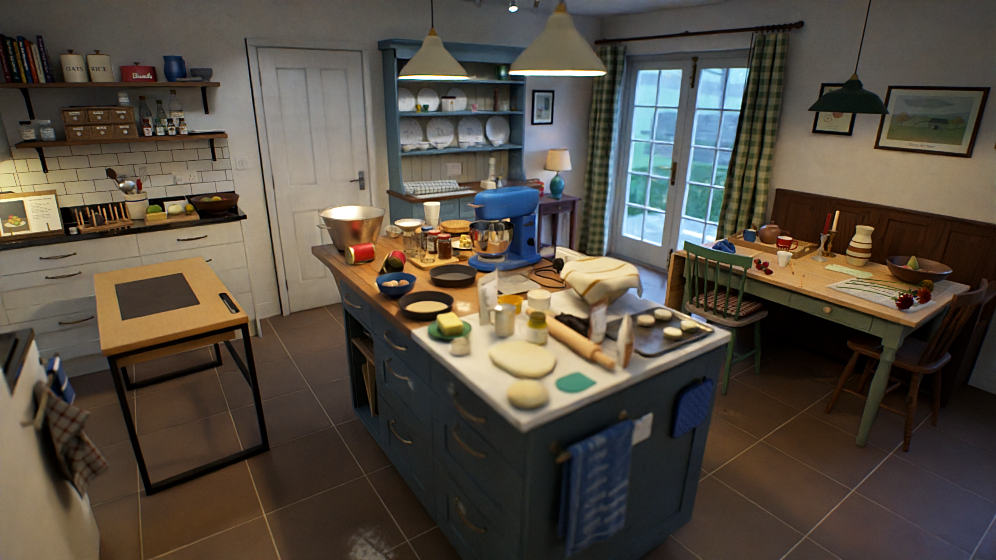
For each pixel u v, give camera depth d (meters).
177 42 3.181
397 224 2.469
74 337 3.022
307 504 2.188
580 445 1.335
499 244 2.247
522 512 1.390
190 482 2.295
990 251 2.908
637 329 1.747
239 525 2.071
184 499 2.196
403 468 2.154
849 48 3.351
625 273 1.894
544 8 4.499
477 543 1.688
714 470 2.414
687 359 1.609
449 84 4.304
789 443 2.600
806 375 3.242
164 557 1.913
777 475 2.378
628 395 1.478
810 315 3.459
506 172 4.899
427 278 2.207
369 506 2.185
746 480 2.348
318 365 3.311
